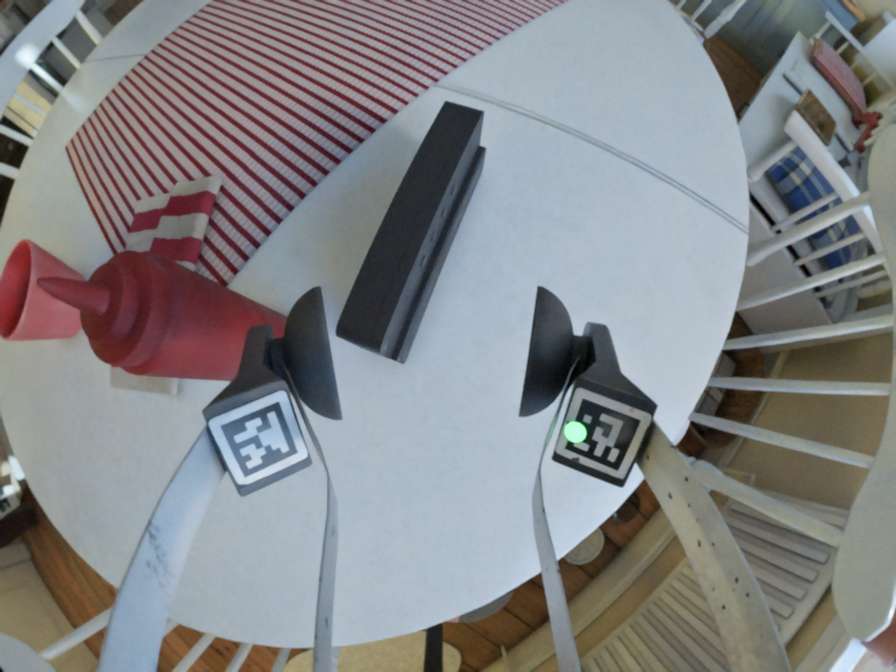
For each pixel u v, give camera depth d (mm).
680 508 58
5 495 631
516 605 922
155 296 108
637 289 289
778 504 288
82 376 259
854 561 155
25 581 635
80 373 259
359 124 302
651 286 290
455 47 322
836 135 707
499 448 267
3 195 771
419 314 254
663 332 285
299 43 322
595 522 260
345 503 257
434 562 252
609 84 324
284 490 256
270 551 248
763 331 877
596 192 301
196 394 264
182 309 122
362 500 258
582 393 77
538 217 295
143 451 253
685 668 408
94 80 324
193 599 233
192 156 296
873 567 130
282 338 96
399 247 203
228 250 281
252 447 68
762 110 692
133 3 1358
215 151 297
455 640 897
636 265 292
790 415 755
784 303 739
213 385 266
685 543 54
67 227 283
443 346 277
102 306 94
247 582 241
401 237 204
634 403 71
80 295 83
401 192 208
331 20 329
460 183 249
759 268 750
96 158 295
